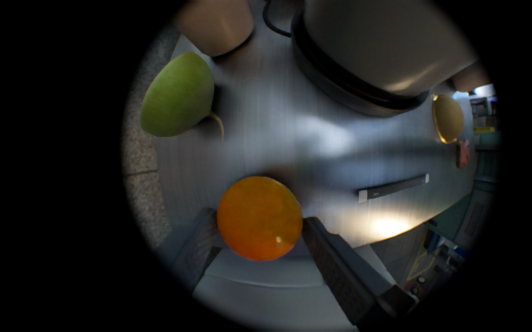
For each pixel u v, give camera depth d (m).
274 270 0.144
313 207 0.110
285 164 0.109
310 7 0.053
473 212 0.224
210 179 0.103
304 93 0.110
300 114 0.110
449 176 0.126
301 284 0.120
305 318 0.066
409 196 0.119
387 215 0.116
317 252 0.057
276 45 0.108
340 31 0.053
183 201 0.099
